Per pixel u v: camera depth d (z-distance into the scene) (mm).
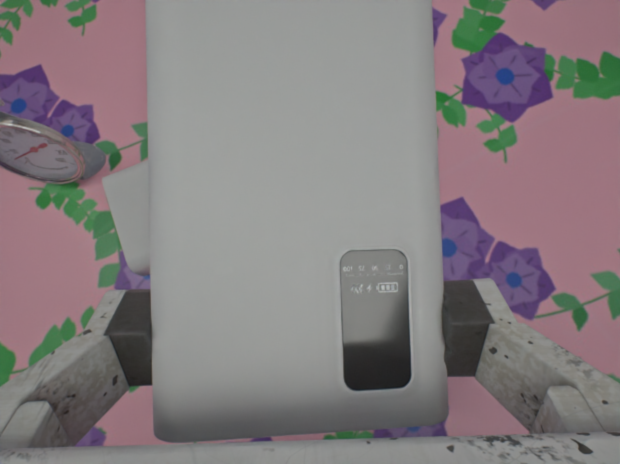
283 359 95
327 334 96
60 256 304
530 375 88
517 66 313
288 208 96
